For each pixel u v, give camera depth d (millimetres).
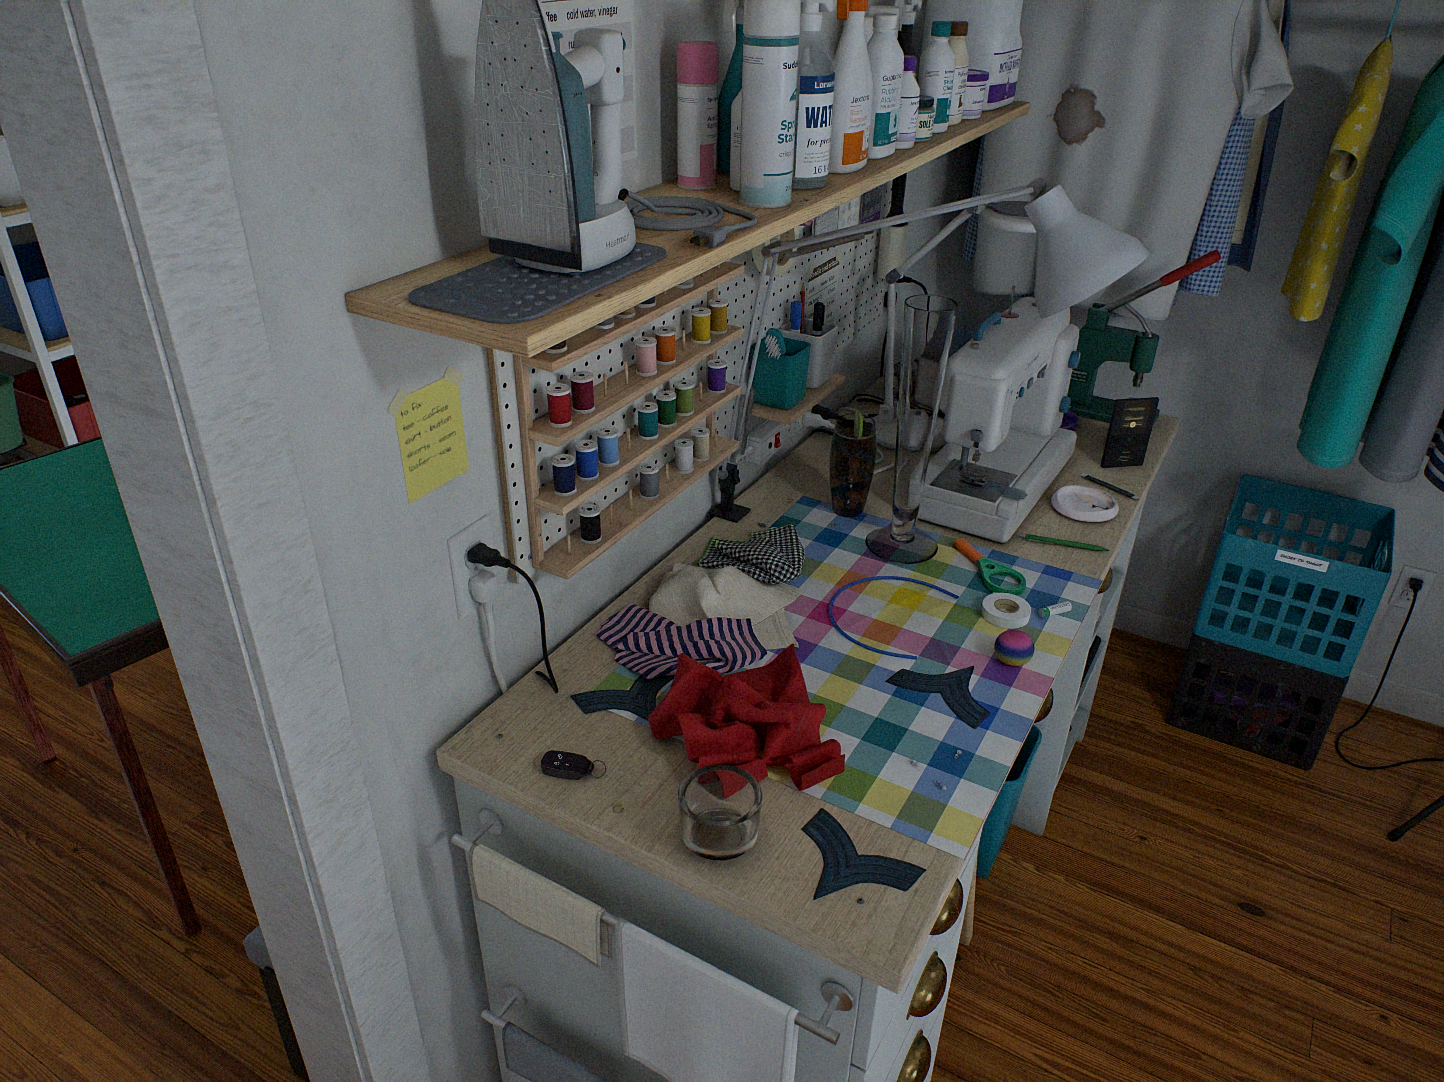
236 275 854
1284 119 2218
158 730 2543
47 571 1852
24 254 3567
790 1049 1075
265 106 853
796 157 1321
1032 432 1859
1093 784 2419
